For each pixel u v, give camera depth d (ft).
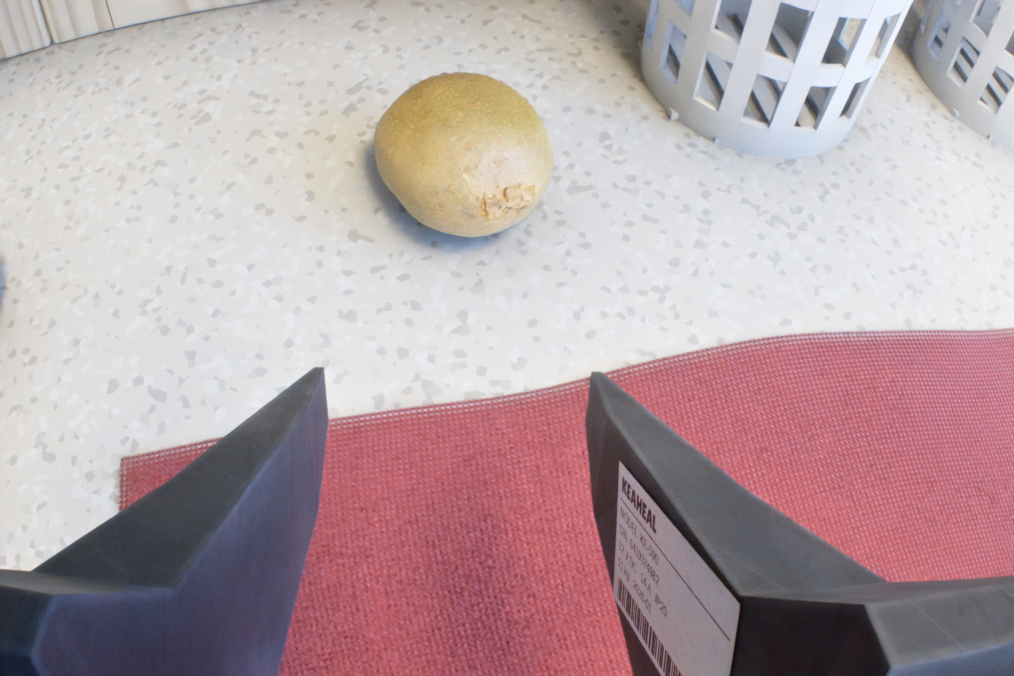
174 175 0.838
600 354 0.751
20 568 0.600
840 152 0.919
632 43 0.995
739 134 0.882
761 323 0.780
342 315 0.756
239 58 0.945
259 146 0.865
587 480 0.679
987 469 0.706
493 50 0.969
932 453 0.712
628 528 0.341
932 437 0.721
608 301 0.782
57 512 0.632
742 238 0.835
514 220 0.753
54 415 0.680
